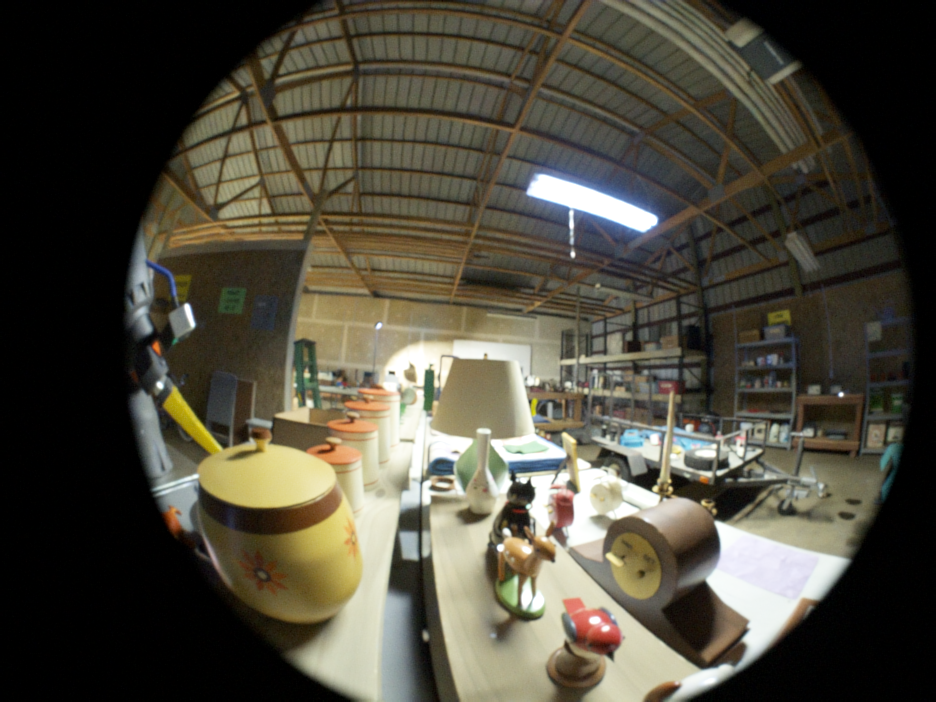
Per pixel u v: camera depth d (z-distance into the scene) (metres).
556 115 3.434
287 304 2.140
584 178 4.648
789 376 2.972
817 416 2.317
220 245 1.765
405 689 0.096
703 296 5.082
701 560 0.227
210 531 0.062
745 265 4.023
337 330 6.884
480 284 6.773
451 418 0.646
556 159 4.270
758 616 0.137
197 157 1.646
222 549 0.060
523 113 1.653
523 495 0.332
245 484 0.104
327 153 2.492
